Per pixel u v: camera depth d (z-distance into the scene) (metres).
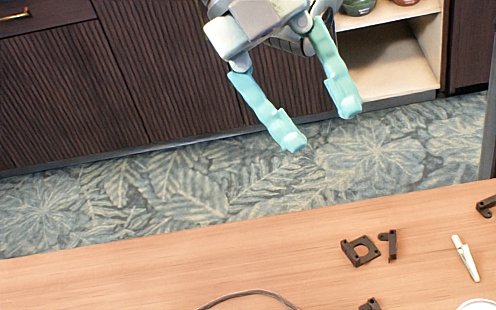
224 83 2.179
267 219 0.896
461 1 1.986
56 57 2.066
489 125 1.284
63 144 2.351
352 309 0.754
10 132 2.294
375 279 0.780
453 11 2.020
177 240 0.901
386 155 2.201
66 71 2.108
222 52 0.488
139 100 2.216
